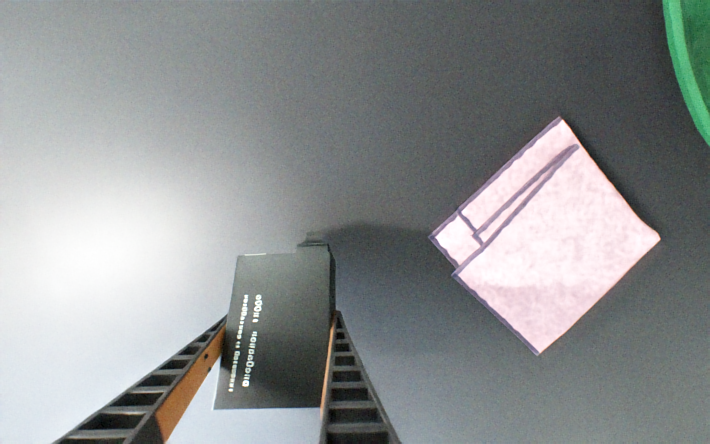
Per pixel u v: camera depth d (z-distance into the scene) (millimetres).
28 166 210
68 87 206
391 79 220
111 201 217
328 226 229
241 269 181
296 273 178
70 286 222
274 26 210
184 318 230
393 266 236
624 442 270
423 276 239
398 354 245
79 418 234
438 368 249
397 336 244
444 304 243
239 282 178
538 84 227
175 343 232
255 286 176
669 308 257
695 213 248
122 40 205
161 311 229
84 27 203
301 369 154
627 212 235
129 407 112
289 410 245
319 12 211
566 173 229
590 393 262
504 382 255
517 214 230
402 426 253
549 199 230
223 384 153
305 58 214
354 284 236
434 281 240
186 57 209
